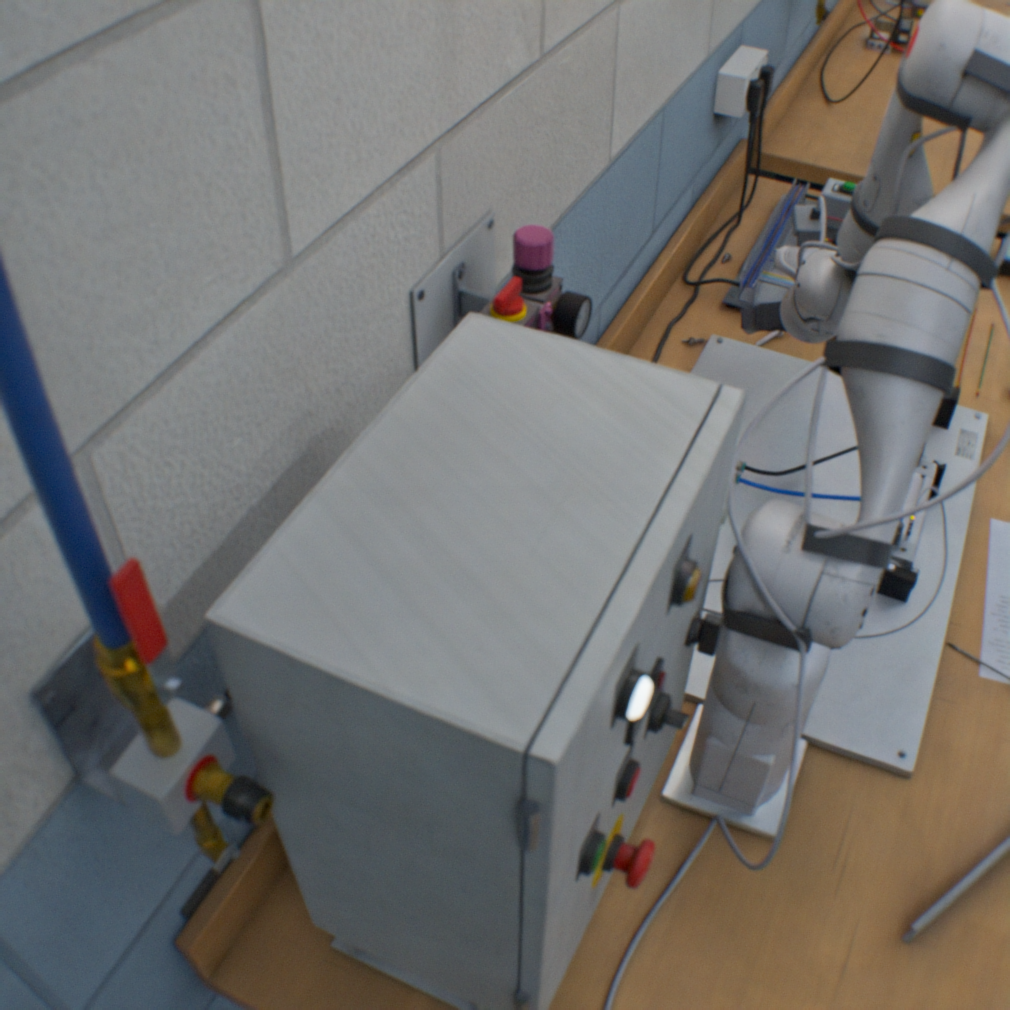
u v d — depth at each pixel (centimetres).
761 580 75.2
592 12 101.5
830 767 98.9
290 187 64.9
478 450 62.3
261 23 56.7
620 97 117.3
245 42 56.0
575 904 69.0
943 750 99.9
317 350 74.3
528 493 59.7
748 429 75.7
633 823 85.7
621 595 54.2
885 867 90.8
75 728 60.0
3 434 48.8
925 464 122.4
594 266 127.5
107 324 53.4
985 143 75.4
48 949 63.4
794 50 209.4
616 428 63.8
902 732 100.2
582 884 68.8
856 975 83.4
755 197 181.4
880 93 219.0
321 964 84.7
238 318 64.3
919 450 74.7
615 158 122.3
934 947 84.8
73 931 65.7
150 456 60.3
